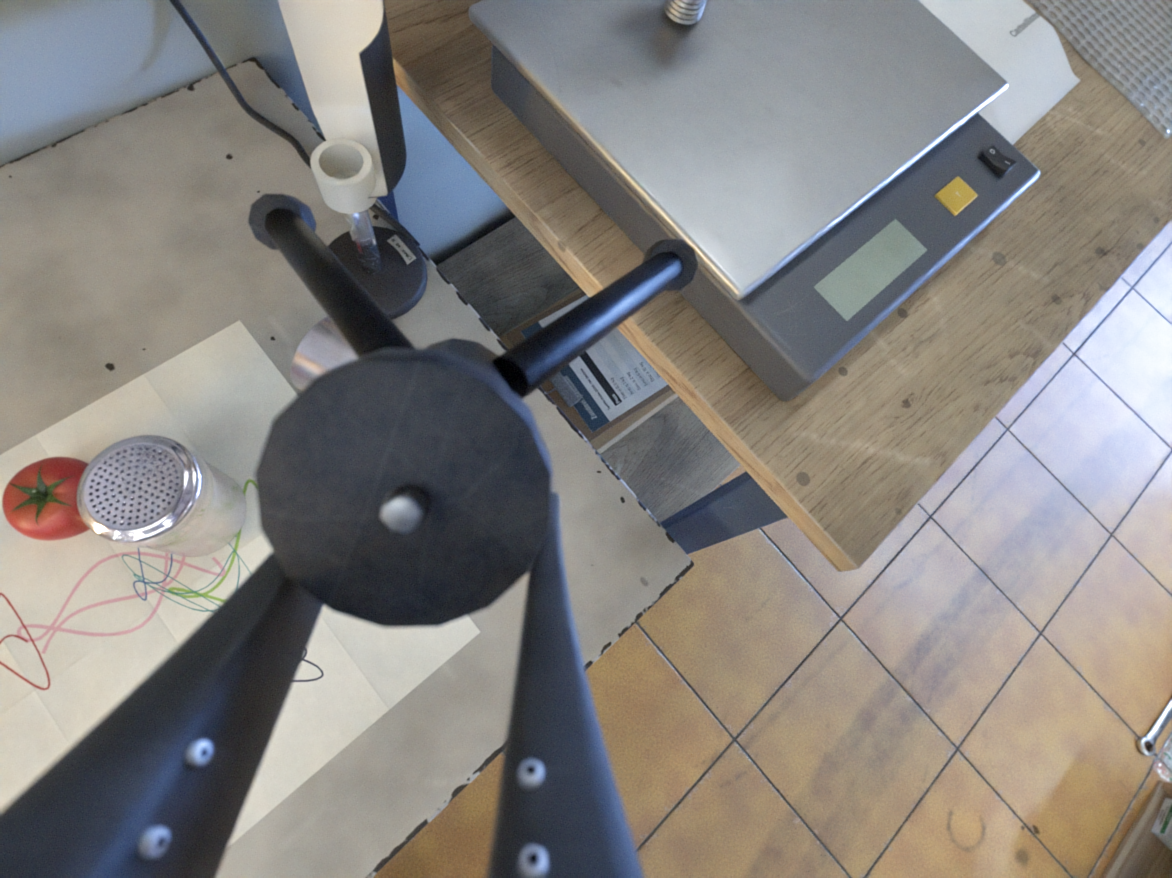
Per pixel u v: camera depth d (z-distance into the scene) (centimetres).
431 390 8.6
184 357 51.5
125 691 43.7
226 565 47.3
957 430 44.4
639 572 52.5
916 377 45.2
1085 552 146.9
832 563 41.9
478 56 47.5
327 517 8.9
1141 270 178.9
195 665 8.0
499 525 9.2
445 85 46.2
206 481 41.0
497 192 46.4
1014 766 128.3
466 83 46.6
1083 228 52.8
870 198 43.1
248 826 42.5
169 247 54.3
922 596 136.5
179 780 7.1
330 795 43.9
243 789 8.5
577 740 7.5
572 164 43.1
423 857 106.4
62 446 47.9
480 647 48.6
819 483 41.2
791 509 41.7
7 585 44.5
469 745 46.3
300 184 58.4
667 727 119.4
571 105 38.4
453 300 57.3
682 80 40.6
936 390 45.1
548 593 9.6
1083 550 147.0
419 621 9.4
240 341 52.7
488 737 46.7
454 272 113.9
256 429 50.7
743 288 36.4
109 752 7.0
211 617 8.7
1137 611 144.3
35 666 43.3
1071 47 60.2
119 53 53.9
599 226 44.6
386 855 43.4
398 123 38.8
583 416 102.2
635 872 6.4
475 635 48.7
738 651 126.1
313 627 10.5
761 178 39.2
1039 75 55.3
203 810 7.5
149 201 55.3
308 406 8.5
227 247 55.2
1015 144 54.6
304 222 19.6
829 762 122.4
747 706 123.1
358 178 42.5
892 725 126.7
